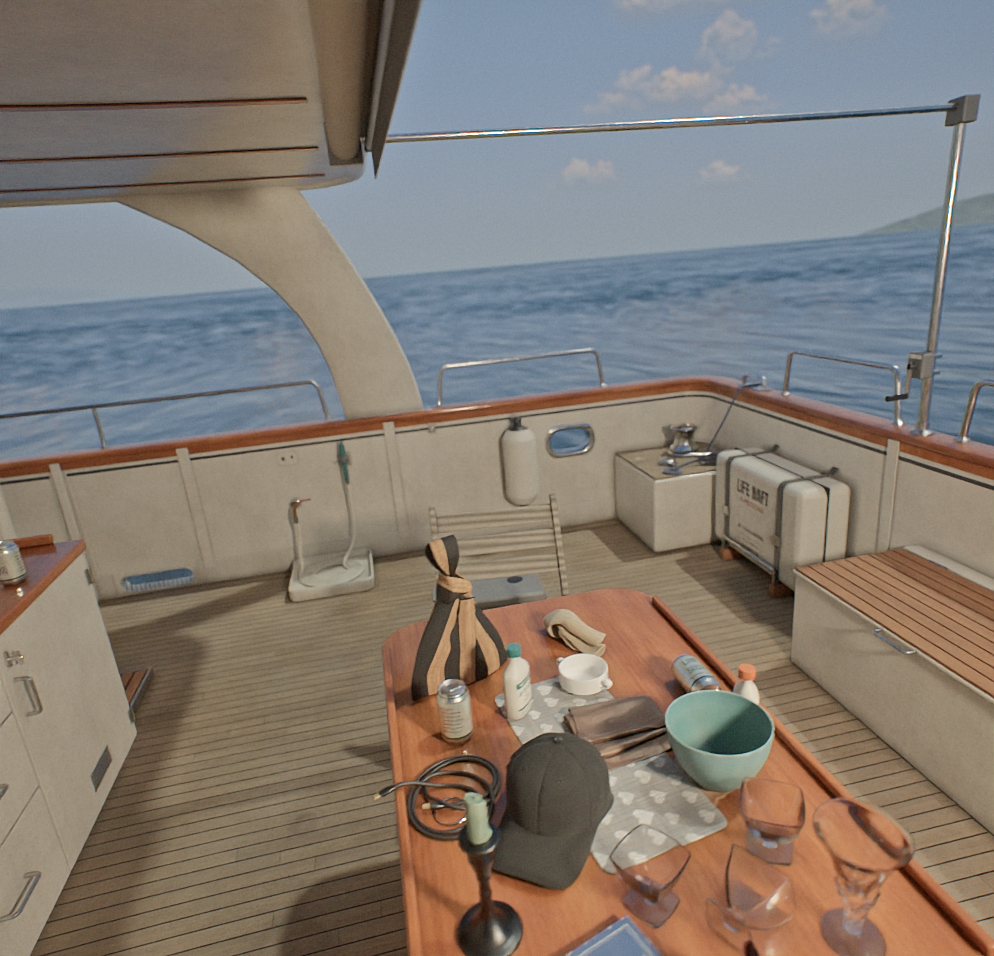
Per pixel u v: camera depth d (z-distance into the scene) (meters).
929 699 2.068
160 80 1.434
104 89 1.467
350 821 2.155
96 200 2.995
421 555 4.143
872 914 0.958
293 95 1.626
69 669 2.068
